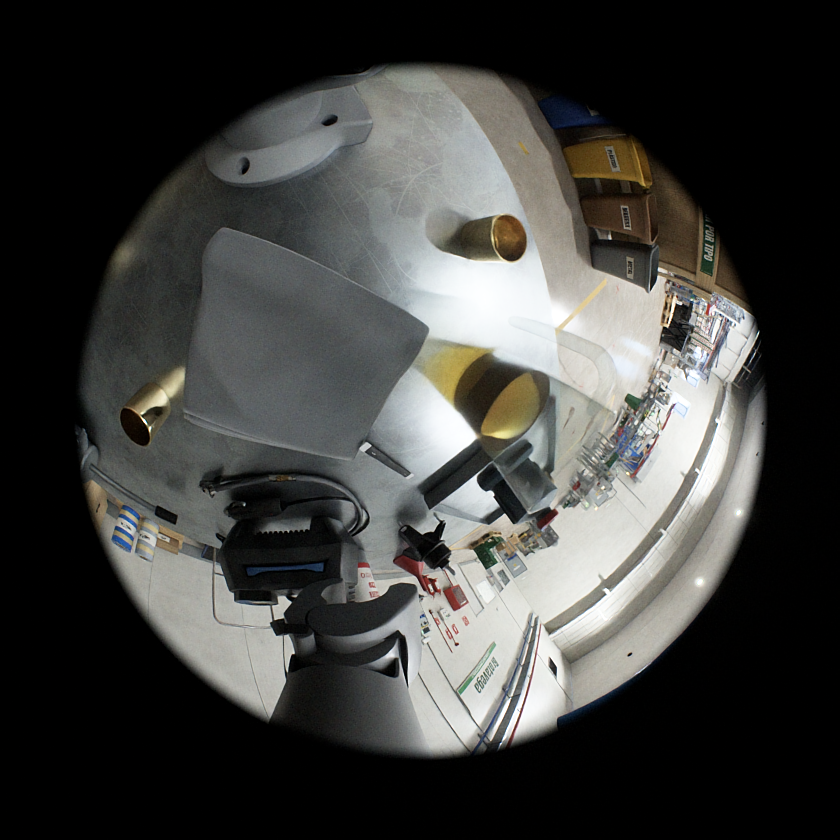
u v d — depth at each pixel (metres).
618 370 2.984
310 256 0.109
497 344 0.223
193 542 1.128
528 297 0.202
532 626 5.629
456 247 0.144
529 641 4.369
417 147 0.078
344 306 0.125
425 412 0.237
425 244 0.135
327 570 0.196
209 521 0.184
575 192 0.763
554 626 6.113
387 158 0.079
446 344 0.198
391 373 0.179
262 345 0.123
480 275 0.167
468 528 0.611
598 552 7.364
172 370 0.092
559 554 8.703
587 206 0.795
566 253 1.096
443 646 2.659
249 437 0.156
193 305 0.082
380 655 0.058
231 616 0.924
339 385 0.168
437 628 3.091
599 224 0.844
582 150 0.384
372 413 0.201
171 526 0.150
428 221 0.123
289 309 0.111
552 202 0.805
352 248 0.118
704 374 5.749
